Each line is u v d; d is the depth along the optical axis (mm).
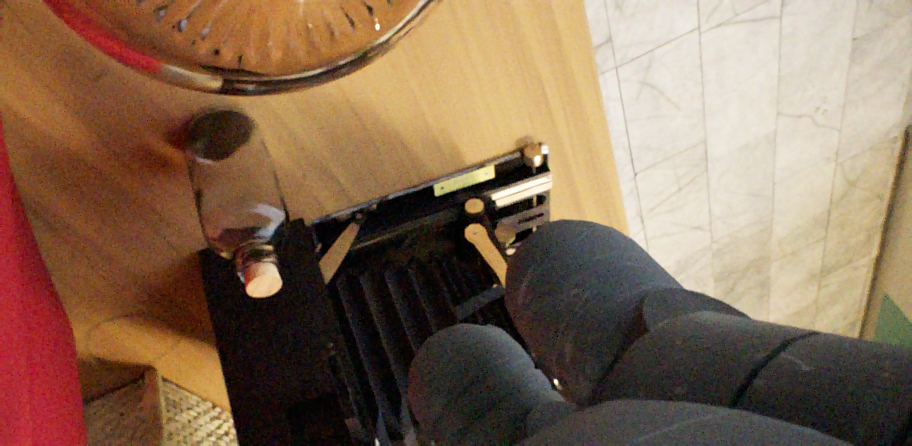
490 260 496
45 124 400
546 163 542
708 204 2190
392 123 475
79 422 440
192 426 574
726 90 1874
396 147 490
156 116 418
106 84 396
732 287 2578
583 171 567
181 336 548
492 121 501
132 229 467
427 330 474
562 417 115
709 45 1747
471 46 454
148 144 429
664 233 2220
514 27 455
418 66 451
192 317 538
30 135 401
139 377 564
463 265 505
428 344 124
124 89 401
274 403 431
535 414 113
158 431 531
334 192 499
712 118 1930
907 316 2720
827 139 2157
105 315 509
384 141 483
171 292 514
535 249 102
